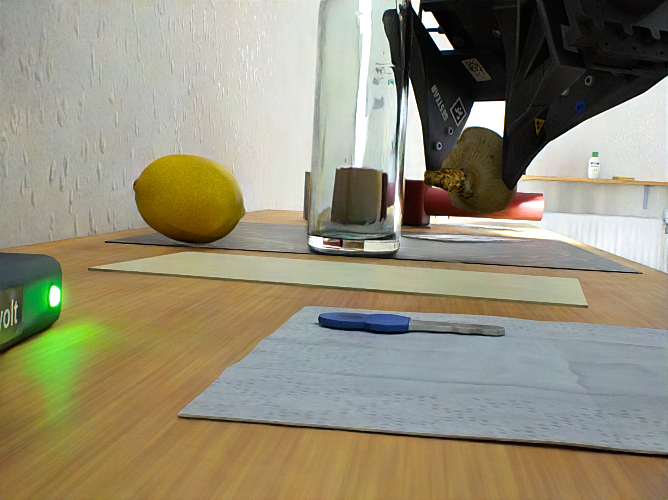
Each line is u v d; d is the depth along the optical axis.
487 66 0.667
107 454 0.147
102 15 0.665
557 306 0.367
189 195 0.551
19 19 0.534
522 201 0.966
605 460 0.158
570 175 4.776
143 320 0.280
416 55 0.659
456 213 0.974
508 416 0.180
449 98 0.683
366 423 0.170
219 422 0.169
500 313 0.337
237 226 0.815
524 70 0.569
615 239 4.692
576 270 0.543
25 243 0.558
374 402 0.187
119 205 0.724
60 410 0.172
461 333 0.281
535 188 4.796
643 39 0.523
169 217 0.553
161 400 0.183
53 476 0.136
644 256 4.680
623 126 4.735
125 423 0.165
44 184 0.580
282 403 0.182
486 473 0.147
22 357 0.218
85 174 0.649
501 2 0.593
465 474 0.146
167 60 0.833
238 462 0.146
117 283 0.369
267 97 1.353
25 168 0.552
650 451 0.162
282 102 1.492
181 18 0.871
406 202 0.968
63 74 0.601
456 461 0.153
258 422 0.170
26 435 0.155
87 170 0.652
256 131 1.281
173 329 0.267
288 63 1.532
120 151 0.719
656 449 0.162
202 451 0.151
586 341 0.275
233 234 0.701
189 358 0.226
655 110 4.716
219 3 1.020
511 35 0.601
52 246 0.524
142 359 0.222
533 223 4.721
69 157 0.618
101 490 0.131
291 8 1.531
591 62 0.518
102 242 0.571
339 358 0.231
